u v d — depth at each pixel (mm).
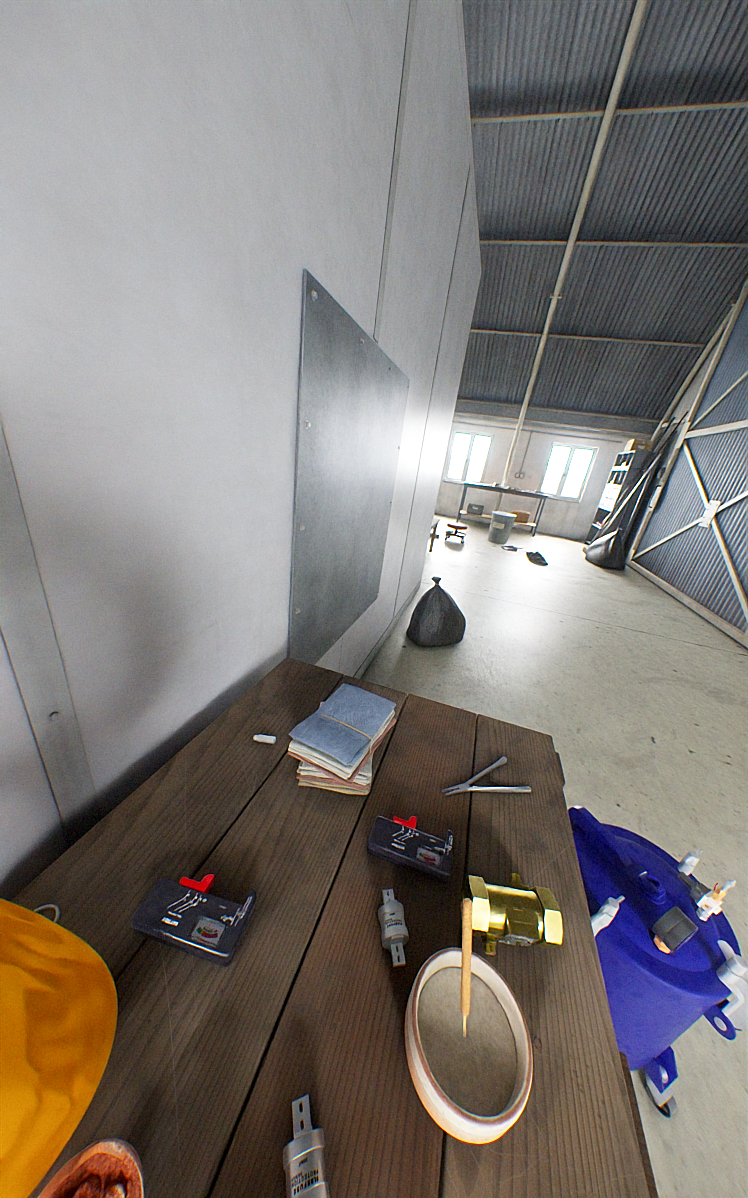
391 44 770
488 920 380
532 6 3231
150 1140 258
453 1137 277
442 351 1948
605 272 5077
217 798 506
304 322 702
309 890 417
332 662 1417
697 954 638
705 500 4288
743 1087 760
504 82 3734
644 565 5464
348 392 958
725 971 608
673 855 1233
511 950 391
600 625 3198
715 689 2387
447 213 1437
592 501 7608
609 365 6030
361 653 1844
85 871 404
